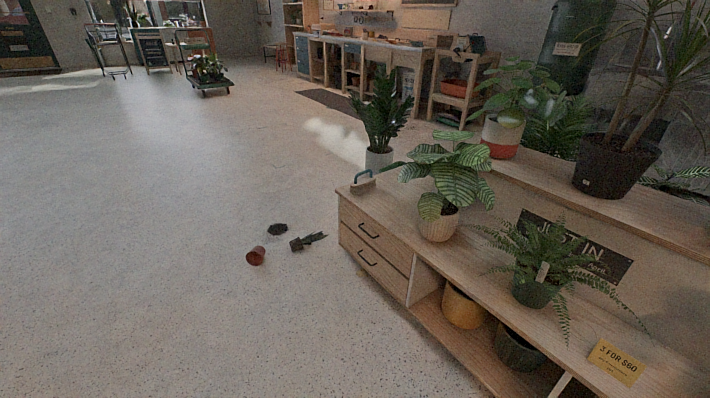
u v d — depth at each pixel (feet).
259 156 10.149
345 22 19.243
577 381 3.803
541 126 4.584
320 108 15.239
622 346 2.910
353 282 5.505
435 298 4.870
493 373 3.870
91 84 19.041
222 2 28.012
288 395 3.874
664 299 2.821
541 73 3.463
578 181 3.346
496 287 3.512
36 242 6.290
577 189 3.389
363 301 5.148
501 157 4.042
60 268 5.680
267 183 8.583
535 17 10.812
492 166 3.864
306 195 8.062
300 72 21.429
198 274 5.608
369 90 16.419
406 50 13.172
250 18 29.927
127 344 4.423
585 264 3.286
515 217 3.663
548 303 3.329
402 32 15.715
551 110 3.587
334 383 4.008
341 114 14.416
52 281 5.409
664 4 2.759
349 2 18.390
